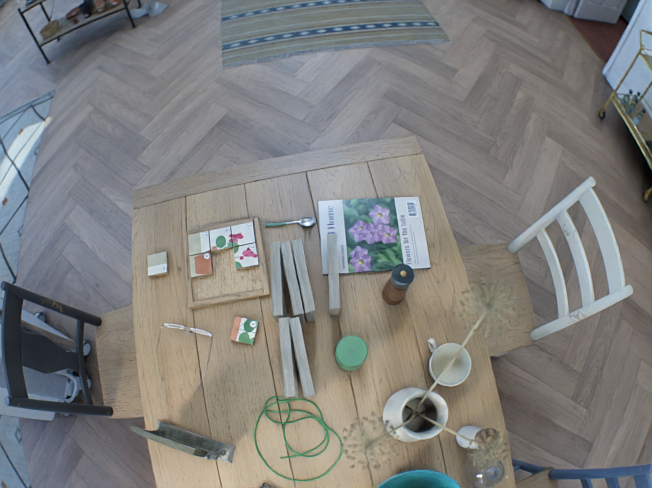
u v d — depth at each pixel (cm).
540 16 272.3
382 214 108.5
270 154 207.8
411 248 104.6
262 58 238.3
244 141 211.7
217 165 206.0
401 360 94.2
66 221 195.7
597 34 271.4
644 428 143.6
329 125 214.9
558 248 185.4
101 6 236.4
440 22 256.6
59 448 147.1
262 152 208.5
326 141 210.5
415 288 101.0
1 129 231.9
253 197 111.7
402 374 92.8
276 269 92.2
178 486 81.6
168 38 254.8
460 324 97.2
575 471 91.5
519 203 195.6
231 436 87.3
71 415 154.6
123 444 151.0
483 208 194.4
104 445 150.1
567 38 261.4
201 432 87.5
